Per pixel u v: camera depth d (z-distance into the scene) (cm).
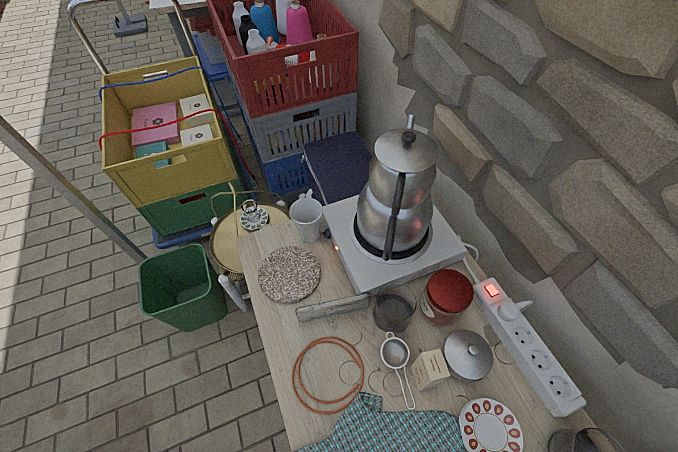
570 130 58.6
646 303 55.1
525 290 81.1
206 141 115.9
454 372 63.6
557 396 61.9
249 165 189.2
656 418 58.9
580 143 57.7
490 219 86.1
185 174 123.5
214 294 121.8
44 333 135.9
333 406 65.0
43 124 212.4
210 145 118.0
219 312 131.9
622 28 44.9
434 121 94.6
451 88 81.9
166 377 125.8
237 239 87.3
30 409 120.3
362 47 122.6
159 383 124.7
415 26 90.6
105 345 132.8
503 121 69.3
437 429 62.2
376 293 76.3
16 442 114.8
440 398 65.6
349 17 125.6
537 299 78.1
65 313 140.6
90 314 140.7
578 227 61.6
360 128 150.8
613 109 49.6
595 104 51.7
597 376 68.1
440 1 76.6
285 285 78.4
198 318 127.8
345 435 60.8
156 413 119.1
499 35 63.8
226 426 116.5
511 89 67.6
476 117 77.0
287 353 70.8
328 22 122.4
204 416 118.3
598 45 48.3
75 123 211.9
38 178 185.0
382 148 59.9
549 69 57.4
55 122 213.4
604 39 47.3
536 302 78.7
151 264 125.6
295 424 63.4
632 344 58.8
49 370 127.8
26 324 138.1
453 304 65.5
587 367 69.9
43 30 282.3
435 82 87.1
